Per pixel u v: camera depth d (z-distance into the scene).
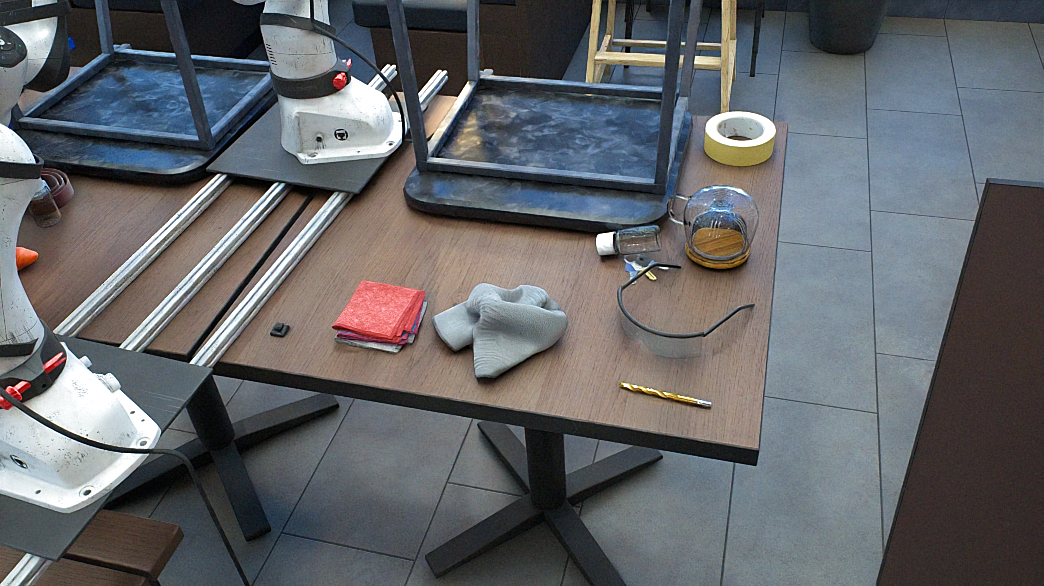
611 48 3.281
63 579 1.319
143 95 1.749
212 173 1.575
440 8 2.847
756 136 1.540
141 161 1.558
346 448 2.056
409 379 1.158
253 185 1.539
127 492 1.953
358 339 1.206
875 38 3.390
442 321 1.210
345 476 1.995
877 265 2.440
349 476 1.994
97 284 1.347
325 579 1.800
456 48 2.922
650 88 1.612
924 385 2.101
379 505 1.930
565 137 1.536
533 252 1.346
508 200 1.401
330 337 1.228
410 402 1.154
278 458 2.046
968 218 2.575
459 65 2.960
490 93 1.671
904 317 2.279
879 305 2.319
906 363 2.158
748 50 3.457
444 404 1.138
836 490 1.892
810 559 1.772
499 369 1.134
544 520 1.855
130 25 3.210
